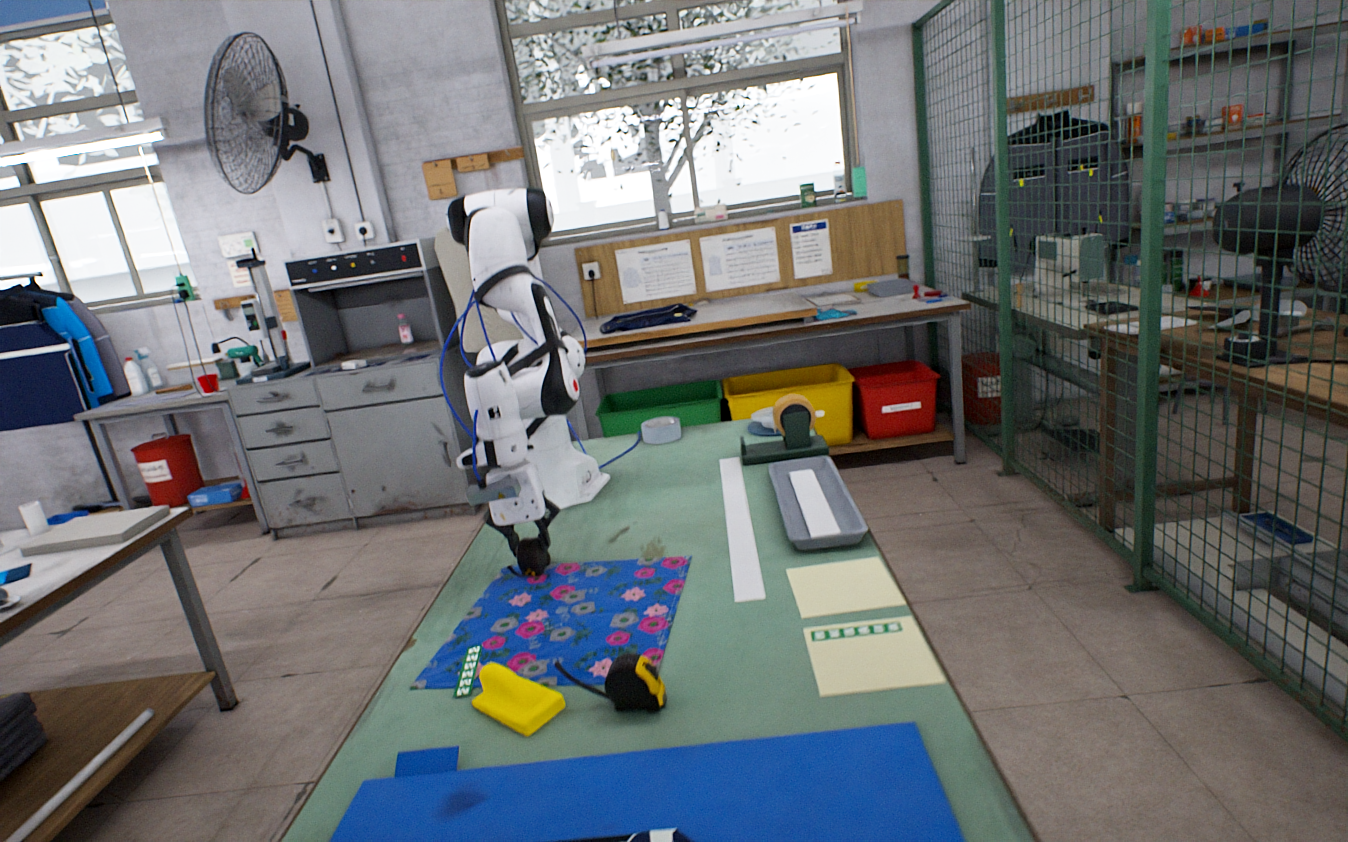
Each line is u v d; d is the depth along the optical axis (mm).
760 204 4333
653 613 1220
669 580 1319
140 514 2268
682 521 1558
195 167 4162
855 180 3438
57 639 3210
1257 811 1573
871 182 4099
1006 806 760
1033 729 1888
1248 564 2225
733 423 2174
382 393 3729
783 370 3963
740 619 1167
